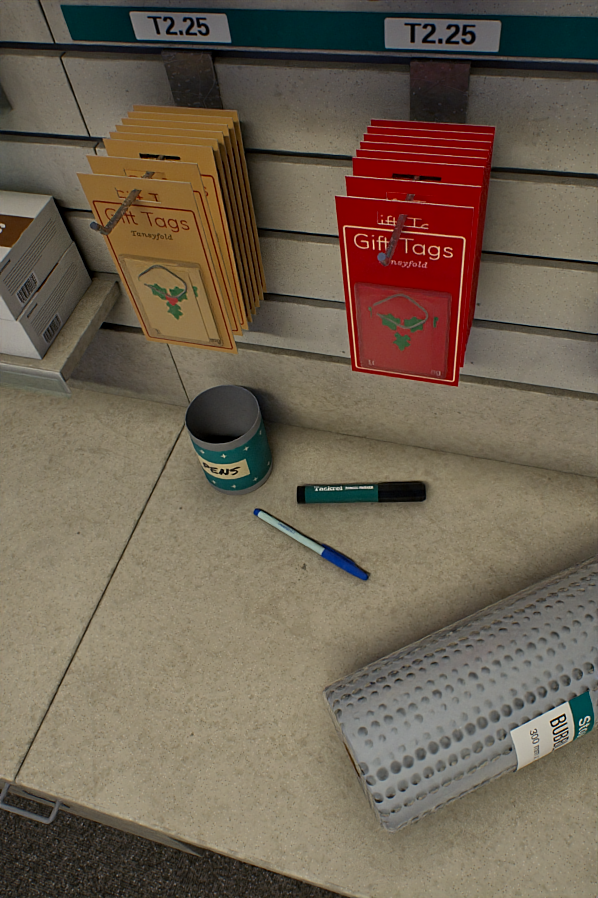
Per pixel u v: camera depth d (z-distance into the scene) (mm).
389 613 731
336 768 652
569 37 449
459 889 589
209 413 821
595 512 770
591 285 593
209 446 756
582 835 602
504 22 453
